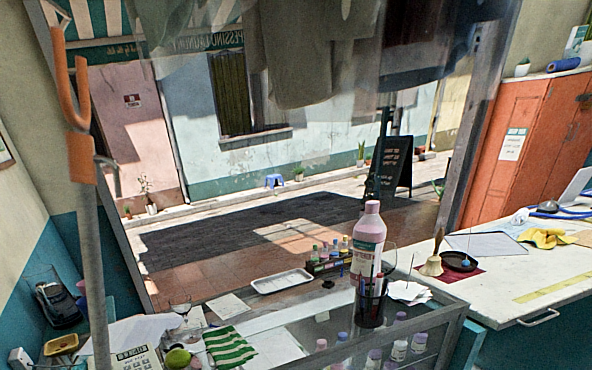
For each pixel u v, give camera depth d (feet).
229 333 3.005
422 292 3.060
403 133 22.646
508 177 8.105
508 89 7.508
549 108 7.113
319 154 21.392
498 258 3.930
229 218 17.666
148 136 17.572
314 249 3.690
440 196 15.230
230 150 19.379
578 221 4.472
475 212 9.160
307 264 3.831
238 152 19.595
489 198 8.688
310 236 13.859
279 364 2.643
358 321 2.962
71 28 10.508
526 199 8.459
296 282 3.719
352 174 21.604
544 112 7.126
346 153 21.996
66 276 5.734
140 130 17.301
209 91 17.413
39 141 5.475
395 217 14.367
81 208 1.159
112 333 3.373
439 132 23.576
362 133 21.623
